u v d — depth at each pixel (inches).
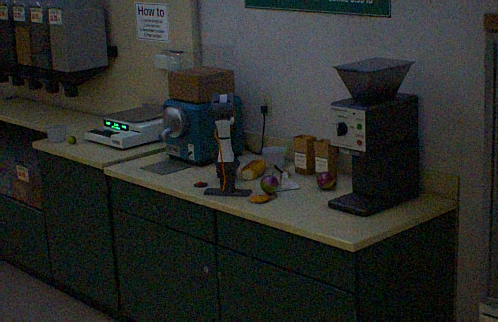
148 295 170.87
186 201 155.02
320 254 133.07
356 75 134.39
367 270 129.66
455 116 140.26
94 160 173.21
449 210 141.67
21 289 204.68
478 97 136.25
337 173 160.12
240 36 173.27
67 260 192.14
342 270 130.37
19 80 218.11
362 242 127.69
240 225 145.51
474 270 144.10
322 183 150.09
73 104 221.03
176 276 162.30
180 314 164.17
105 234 177.63
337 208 140.48
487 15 103.68
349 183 153.99
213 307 155.98
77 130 198.78
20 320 188.41
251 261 145.31
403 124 139.19
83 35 197.04
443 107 141.60
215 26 178.06
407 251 135.69
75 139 186.02
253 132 176.04
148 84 195.57
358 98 137.17
